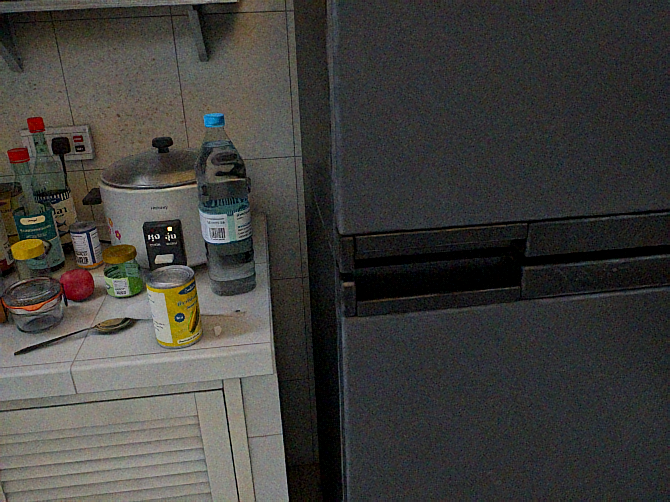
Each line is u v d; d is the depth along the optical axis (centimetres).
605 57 63.6
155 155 110.1
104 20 120.9
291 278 151.7
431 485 86.8
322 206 86.6
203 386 90.4
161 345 88.2
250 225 100.0
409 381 78.1
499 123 65.0
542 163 67.8
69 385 84.8
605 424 86.7
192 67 127.2
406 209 67.8
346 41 59.2
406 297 72.8
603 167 69.1
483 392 80.7
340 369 79.6
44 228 109.8
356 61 60.1
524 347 78.5
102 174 109.5
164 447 94.6
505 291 74.3
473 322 75.6
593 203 70.9
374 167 65.1
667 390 85.6
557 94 64.6
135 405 90.1
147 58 125.1
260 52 127.9
